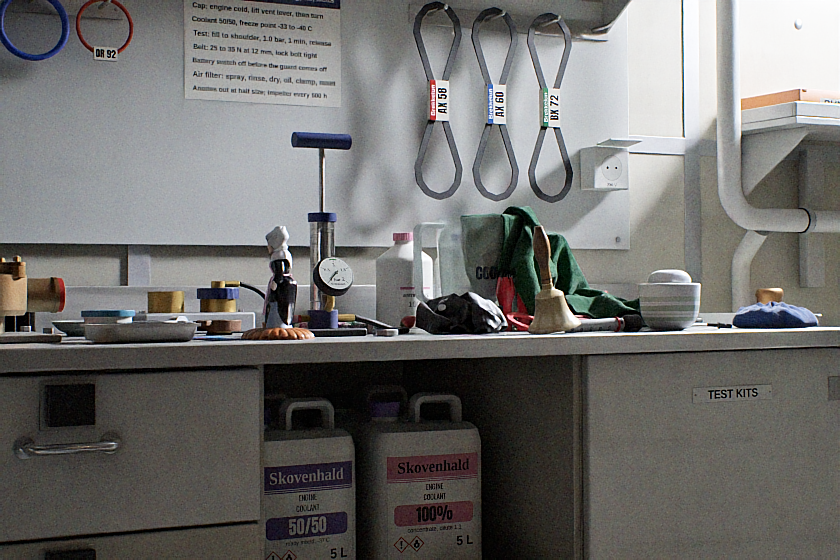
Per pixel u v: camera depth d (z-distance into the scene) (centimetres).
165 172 254.8
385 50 275.4
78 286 247.2
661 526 231.9
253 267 263.6
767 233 303.8
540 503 234.9
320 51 269.0
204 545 196.0
